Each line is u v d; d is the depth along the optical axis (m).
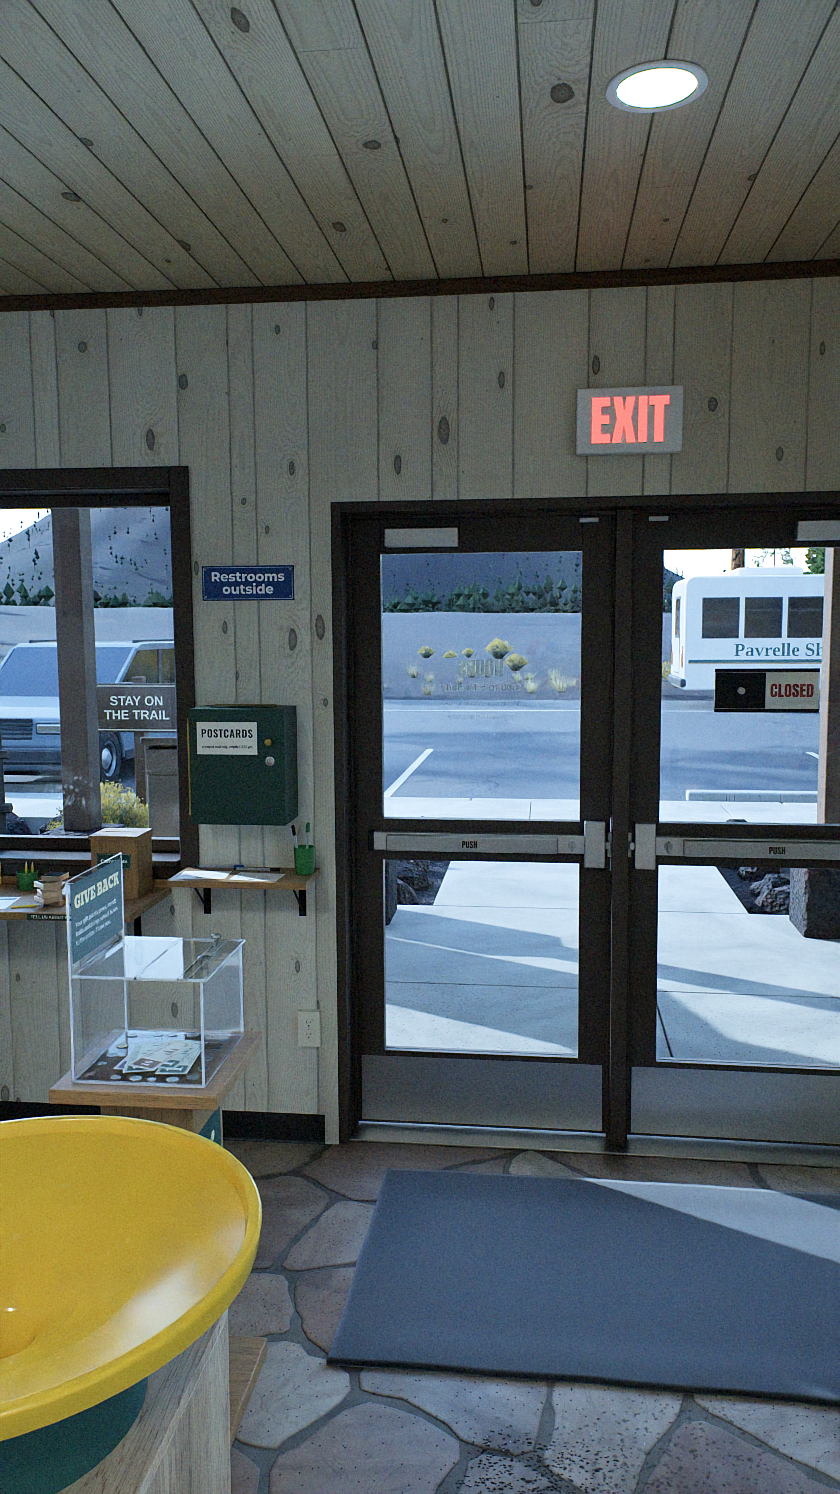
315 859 3.509
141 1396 1.505
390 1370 2.515
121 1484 1.375
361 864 3.638
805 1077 3.532
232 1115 3.624
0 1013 3.690
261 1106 3.613
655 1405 2.404
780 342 3.184
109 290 3.376
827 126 2.312
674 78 2.094
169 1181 1.700
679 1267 2.898
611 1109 3.559
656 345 3.225
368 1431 2.330
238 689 3.480
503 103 2.191
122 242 2.961
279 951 3.552
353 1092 3.684
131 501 3.586
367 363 3.330
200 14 1.878
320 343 3.341
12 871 3.617
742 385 3.208
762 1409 2.394
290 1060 3.585
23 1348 1.524
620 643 3.406
